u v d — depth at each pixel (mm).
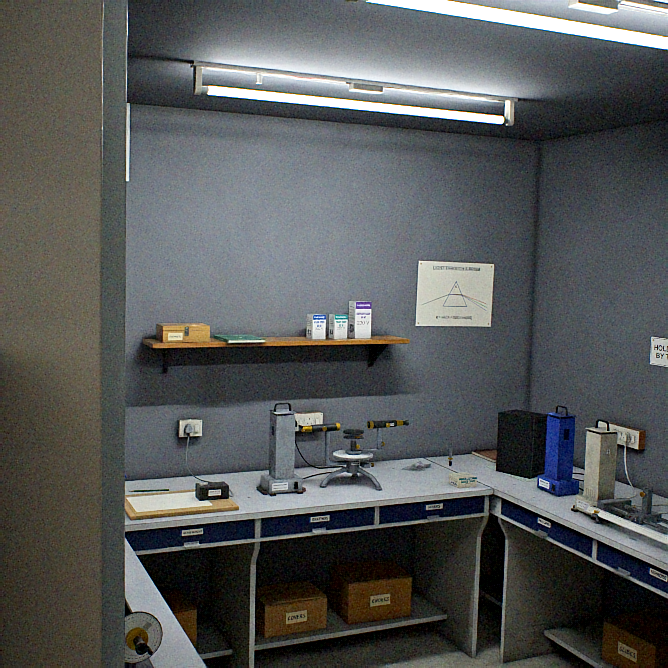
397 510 3679
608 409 4094
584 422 4250
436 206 4324
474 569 3933
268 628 3846
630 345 3957
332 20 2316
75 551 432
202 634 3866
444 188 4333
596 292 4160
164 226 3795
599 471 3422
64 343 421
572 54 2622
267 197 3970
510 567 3887
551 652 4026
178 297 3848
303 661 3892
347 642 4097
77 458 429
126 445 3815
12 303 410
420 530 4379
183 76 3099
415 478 3988
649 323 3847
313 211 4066
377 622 4042
